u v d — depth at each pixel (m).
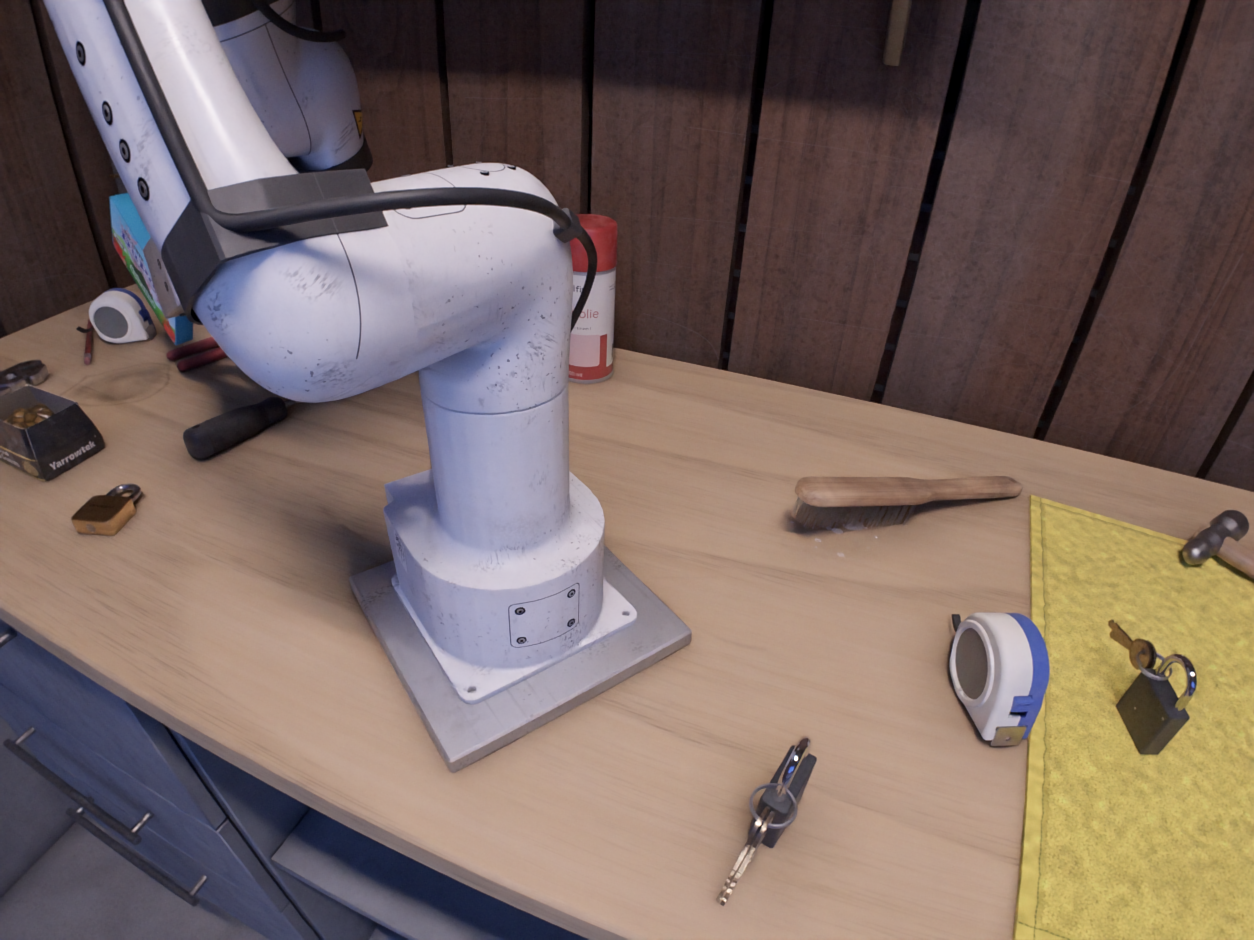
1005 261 0.682
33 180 0.864
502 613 0.377
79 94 0.888
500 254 0.277
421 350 0.263
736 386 0.778
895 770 0.380
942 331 0.745
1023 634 0.385
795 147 0.697
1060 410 0.739
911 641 0.466
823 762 0.384
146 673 0.399
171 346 0.796
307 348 0.226
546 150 0.793
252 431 0.626
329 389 0.243
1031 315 0.700
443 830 0.337
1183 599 0.504
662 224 0.796
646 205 0.790
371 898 0.660
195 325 0.852
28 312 0.909
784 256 0.763
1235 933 0.288
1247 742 0.388
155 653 0.413
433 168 0.860
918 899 0.317
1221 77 0.523
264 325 0.219
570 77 0.737
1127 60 0.548
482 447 0.338
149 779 0.609
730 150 0.723
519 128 0.790
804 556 0.537
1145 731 0.380
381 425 0.666
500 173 0.293
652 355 0.895
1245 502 0.635
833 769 0.380
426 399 0.339
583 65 0.728
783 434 0.694
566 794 0.360
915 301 0.738
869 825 0.351
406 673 0.404
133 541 0.500
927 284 0.724
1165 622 0.482
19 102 0.811
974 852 0.338
